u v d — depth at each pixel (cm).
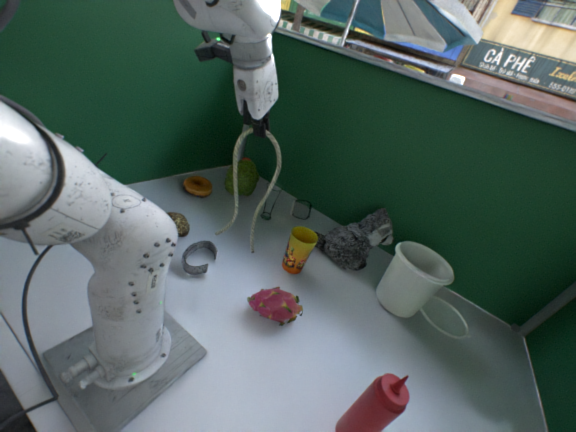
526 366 75.3
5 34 52.2
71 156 21.3
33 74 58.2
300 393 50.7
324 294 74.8
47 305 50.0
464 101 77.5
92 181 22.7
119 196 30.5
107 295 31.5
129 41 69.4
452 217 88.4
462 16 180.0
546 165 72.2
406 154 90.2
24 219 18.2
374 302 78.3
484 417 58.2
